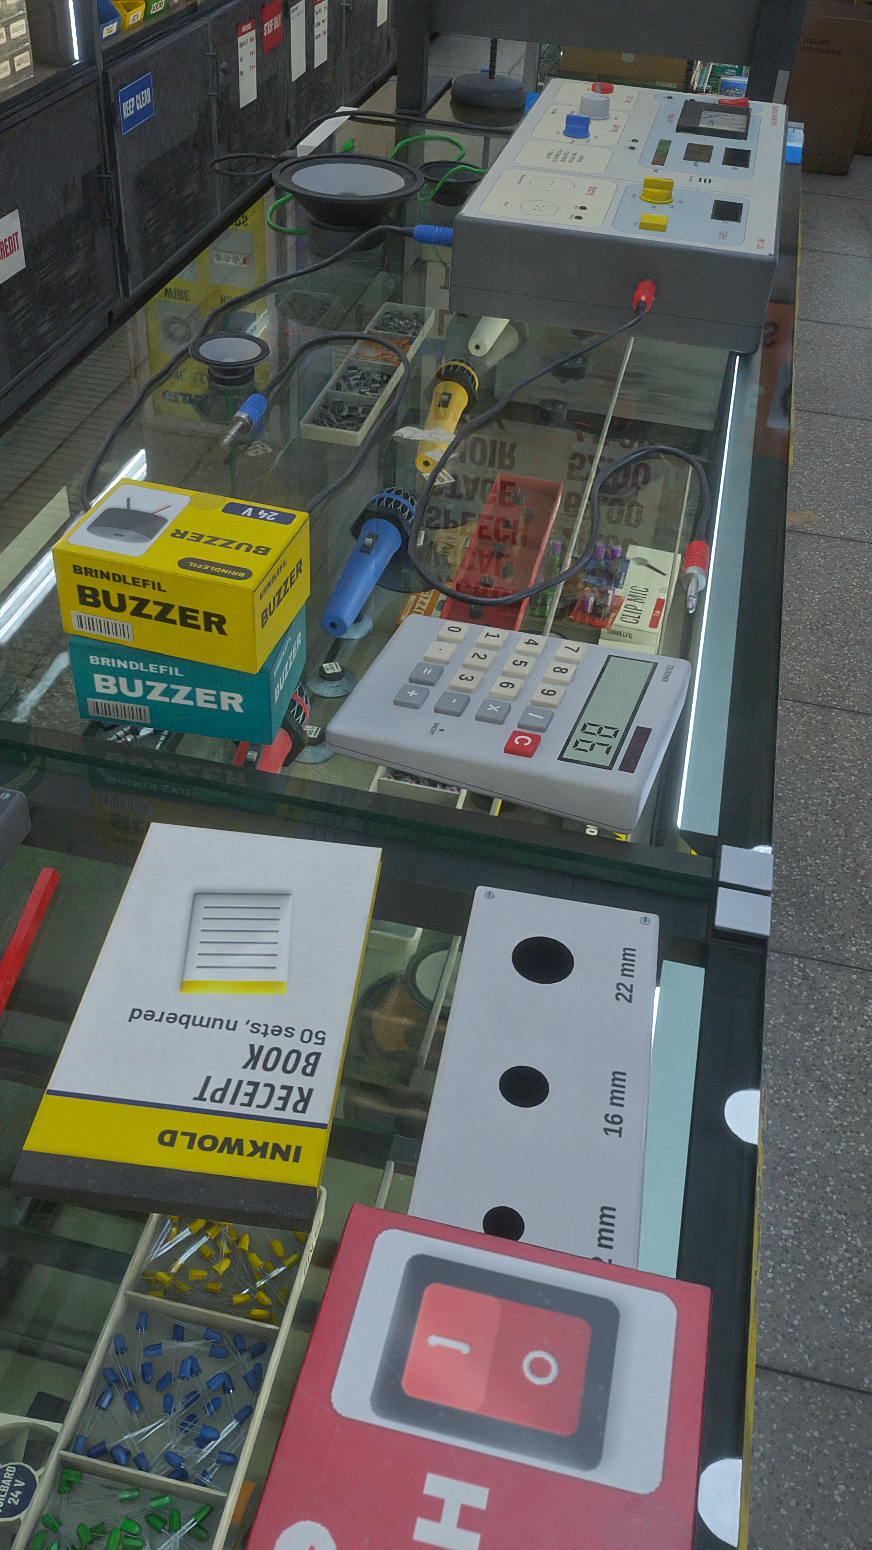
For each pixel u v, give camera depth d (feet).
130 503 1.973
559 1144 1.351
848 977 5.855
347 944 1.680
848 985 5.819
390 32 16.859
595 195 3.355
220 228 12.833
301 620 2.100
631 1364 0.864
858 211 14.310
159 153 10.752
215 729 2.012
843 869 6.383
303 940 1.681
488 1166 1.327
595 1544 0.780
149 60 10.245
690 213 3.285
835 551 8.698
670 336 3.239
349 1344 0.865
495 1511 0.791
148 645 1.930
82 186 9.735
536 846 1.885
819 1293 4.701
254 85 12.533
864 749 7.106
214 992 1.609
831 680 7.578
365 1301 0.888
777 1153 5.139
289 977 1.633
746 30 4.466
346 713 2.012
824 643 7.864
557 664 2.071
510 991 1.503
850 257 13.149
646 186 3.335
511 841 1.890
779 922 6.091
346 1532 0.778
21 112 8.671
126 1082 1.503
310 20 13.756
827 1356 4.525
